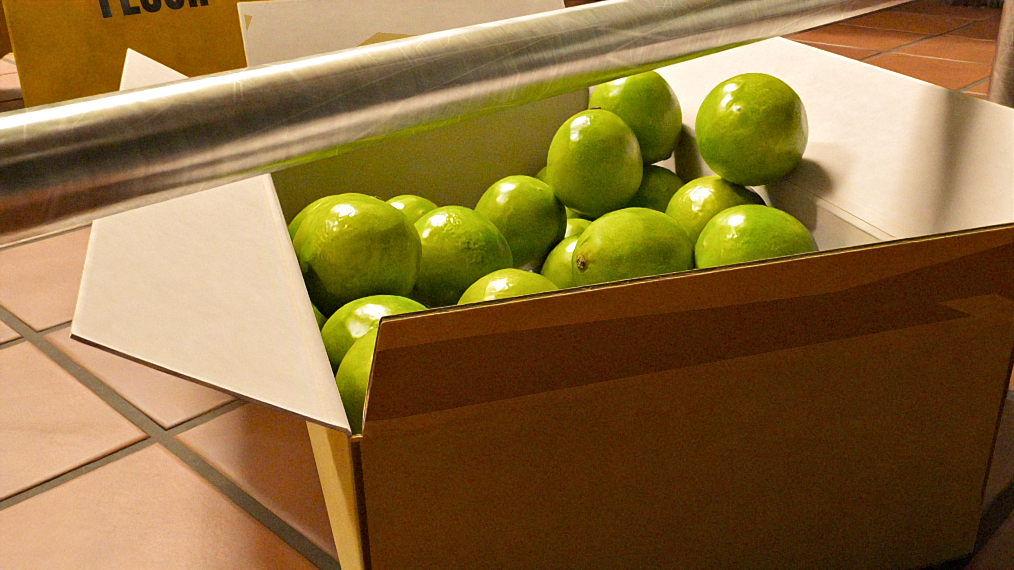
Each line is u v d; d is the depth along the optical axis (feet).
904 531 1.223
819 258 0.804
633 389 1.011
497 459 0.993
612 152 1.702
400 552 1.002
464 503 1.002
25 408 1.672
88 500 1.432
